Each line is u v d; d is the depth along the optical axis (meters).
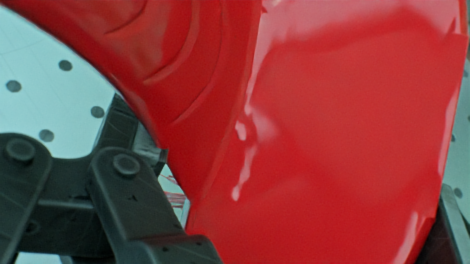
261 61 0.153
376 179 0.157
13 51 0.267
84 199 0.115
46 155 0.112
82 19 0.096
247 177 0.150
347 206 0.155
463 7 0.164
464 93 0.388
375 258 0.155
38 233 0.115
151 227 0.110
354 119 0.156
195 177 0.144
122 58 0.106
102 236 0.121
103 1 0.098
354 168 0.156
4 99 0.255
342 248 0.154
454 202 0.165
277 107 0.153
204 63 0.132
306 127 0.154
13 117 0.253
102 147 0.128
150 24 0.110
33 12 0.089
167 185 0.269
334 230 0.154
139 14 0.107
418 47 0.161
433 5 0.162
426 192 0.158
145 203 0.114
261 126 0.152
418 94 0.160
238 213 0.149
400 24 0.160
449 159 0.354
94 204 0.114
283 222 0.151
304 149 0.154
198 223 0.147
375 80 0.158
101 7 0.098
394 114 0.158
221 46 0.140
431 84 0.160
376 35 0.159
